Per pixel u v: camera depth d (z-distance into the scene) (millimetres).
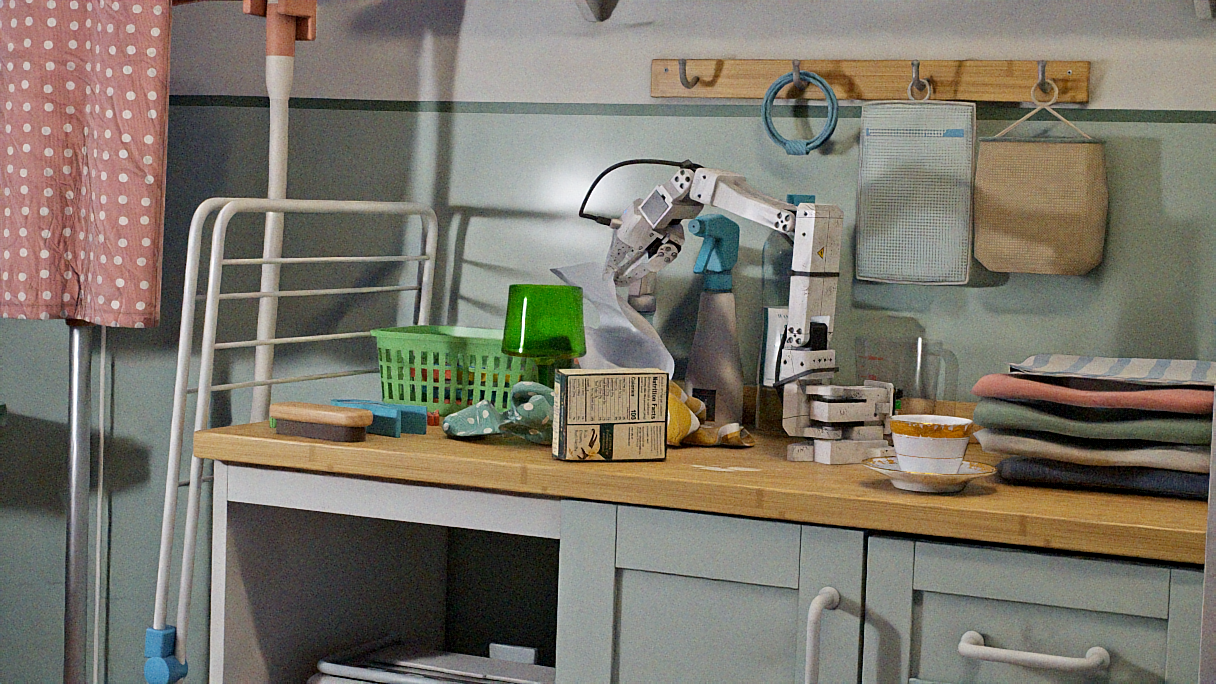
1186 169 2189
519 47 2528
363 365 2647
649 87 2455
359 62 2628
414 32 2591
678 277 2450
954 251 2275
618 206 2480
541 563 2548
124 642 2835
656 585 1942
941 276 2282
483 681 2249
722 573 1906
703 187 2134
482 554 2584
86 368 2509
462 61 2563
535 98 2522
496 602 2578
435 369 2401
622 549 1949
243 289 2722
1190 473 1893
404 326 2475
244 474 2158
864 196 2296
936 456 1875
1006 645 1798
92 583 2855
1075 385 2011
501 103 2542
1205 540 1705
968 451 2210
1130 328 2222
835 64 2341
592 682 1969
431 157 2589
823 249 2068
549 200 2520
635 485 1929
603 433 2004
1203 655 1572
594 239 2496
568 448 1995
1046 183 2193
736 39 2404
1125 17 2210
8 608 2922
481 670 2271
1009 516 1775
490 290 2561
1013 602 1794
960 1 2287
